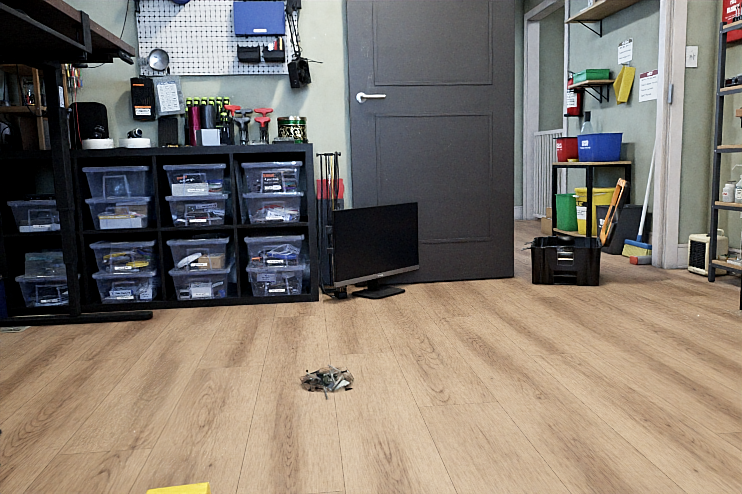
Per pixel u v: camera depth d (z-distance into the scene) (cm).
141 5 313.2
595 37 488.8
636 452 140.8
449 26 323.7
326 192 320.6
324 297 311.5
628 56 439.8
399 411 167.6
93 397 184.3
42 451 149.8
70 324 272.0
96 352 229.4
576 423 156.9
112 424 164.5
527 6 632.6
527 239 507.2
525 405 169.2
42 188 322.2
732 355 205.5
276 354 220.7
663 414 160.8
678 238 360.6
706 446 142.7
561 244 361.9
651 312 263.9
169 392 186.6
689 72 348.1
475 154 334.7
